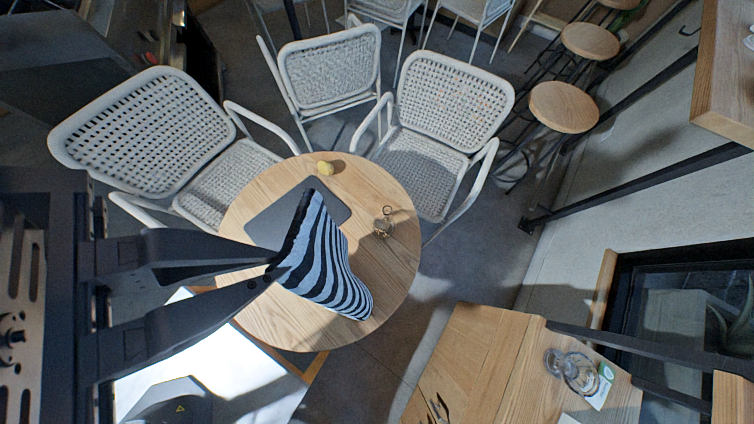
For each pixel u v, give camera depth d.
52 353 0.070
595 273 0.882
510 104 0.754
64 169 0.096
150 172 0.776
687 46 1.212
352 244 0.550
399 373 1.064
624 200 0.969
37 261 0.098
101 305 0.097
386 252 0.546
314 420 0.981
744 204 0.600
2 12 0.720
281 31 2.045
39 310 0.093
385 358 1.085
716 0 0.721
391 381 1.050
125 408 0.457
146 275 0.101
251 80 1.781
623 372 0.552
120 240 0.094
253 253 0.133
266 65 1.857
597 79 1.785
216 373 0.487
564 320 0.880
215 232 0.836
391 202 0.600
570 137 1.563
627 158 1.108
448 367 0.843
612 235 0.917
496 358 0.643
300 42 0.749
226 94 1.709
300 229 0.159
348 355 1.083
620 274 0.808
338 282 0.255
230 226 0.552
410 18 2.001
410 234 0.567
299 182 0.610
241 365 0.495
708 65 0.589
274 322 0.475
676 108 1.017
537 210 1.447
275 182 0.606
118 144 0.680
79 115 0.590
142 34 0.965
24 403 0.079
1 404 0.070
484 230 1.374
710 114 0.509
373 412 1.002
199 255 0.107
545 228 1.383
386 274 0.525
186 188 0.902
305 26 2.092
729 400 0.270
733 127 0.504
